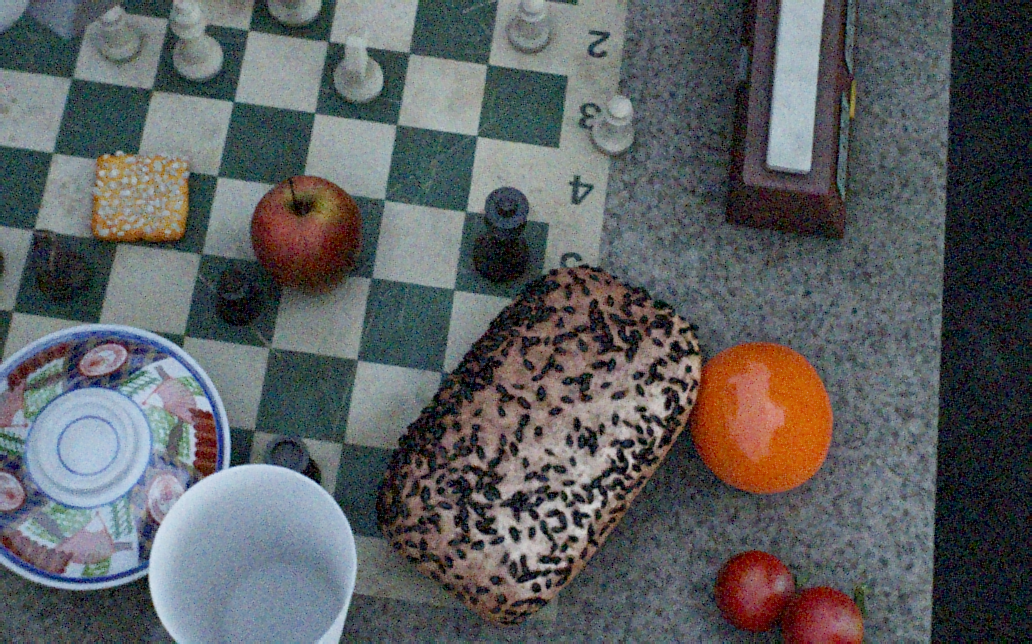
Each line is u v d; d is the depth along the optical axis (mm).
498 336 782
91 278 870
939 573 1579
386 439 849
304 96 916
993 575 1581
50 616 807
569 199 904
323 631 810
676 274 892
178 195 882
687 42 944
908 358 883
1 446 767
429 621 818
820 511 850
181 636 675
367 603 819
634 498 847
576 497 752
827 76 878
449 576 753
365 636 813
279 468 687
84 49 918
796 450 795
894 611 834
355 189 898
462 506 748
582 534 754
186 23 867
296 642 807
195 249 880
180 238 879
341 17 935
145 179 882
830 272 898
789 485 812
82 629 806
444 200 899
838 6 894
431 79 925
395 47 930
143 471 764
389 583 823
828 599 775
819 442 805
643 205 905
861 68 944
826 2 895
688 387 789
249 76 918
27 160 892
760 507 849
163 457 768
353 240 836
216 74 917
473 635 817
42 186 887
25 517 757
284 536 776
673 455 856
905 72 945
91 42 920
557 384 771
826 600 775
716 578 812
